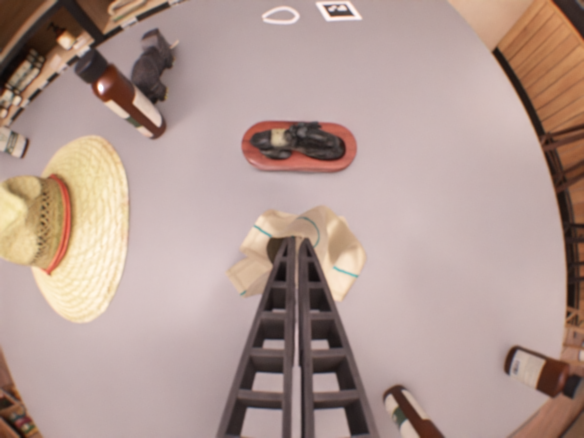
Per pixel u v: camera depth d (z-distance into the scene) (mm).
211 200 313
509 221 298
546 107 930
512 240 294
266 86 337
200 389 275
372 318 287
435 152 317
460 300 285
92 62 153
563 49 520
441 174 312
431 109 327
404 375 272
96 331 287
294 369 279
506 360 258
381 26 357
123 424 257
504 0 649
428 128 322
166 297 296
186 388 275
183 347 285
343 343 72
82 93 360
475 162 314
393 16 364
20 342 274
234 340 287
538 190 304
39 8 264
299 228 151
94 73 165
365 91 332
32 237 191
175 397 272
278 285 95
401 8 370
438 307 285
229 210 311
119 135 335
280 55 346
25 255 190
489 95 334
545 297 273
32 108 376
